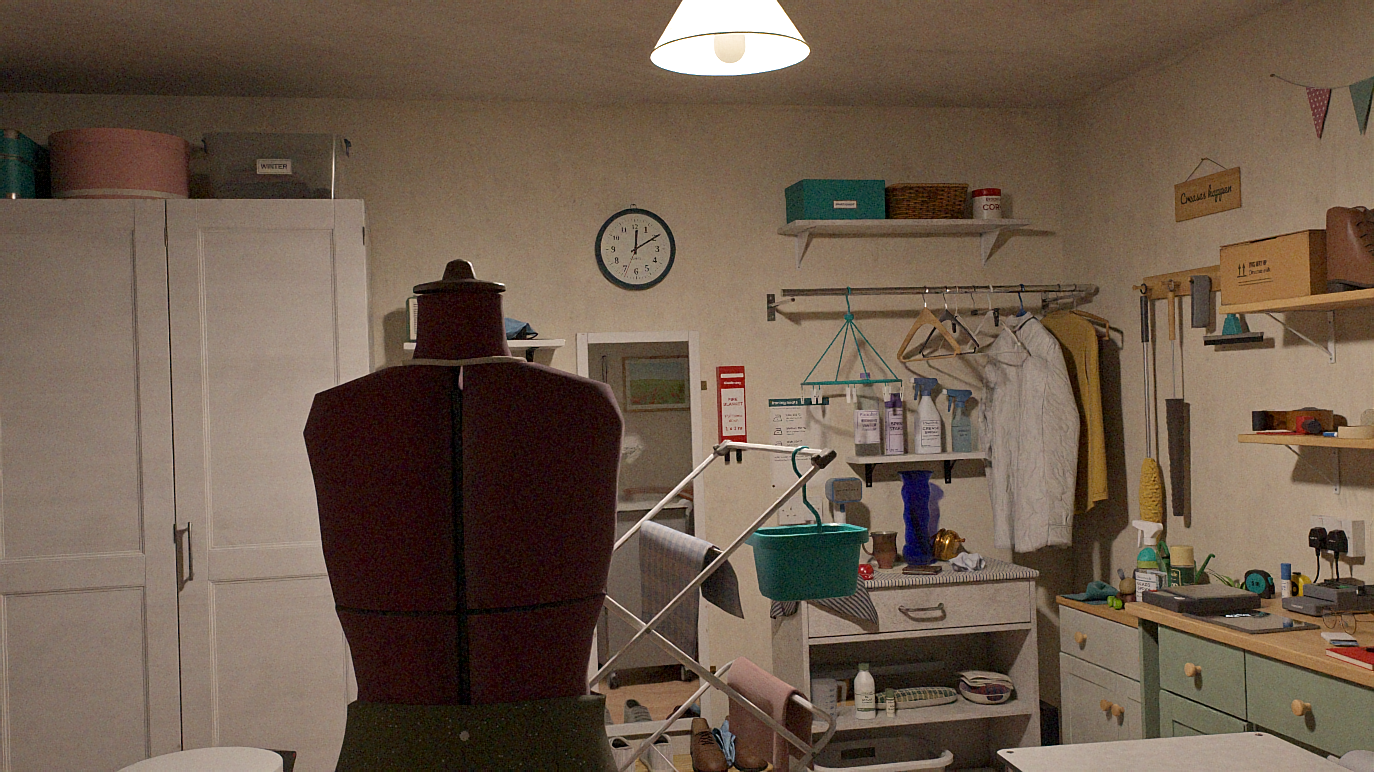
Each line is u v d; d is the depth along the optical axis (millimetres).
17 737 3305
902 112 4376
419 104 4049
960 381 4410
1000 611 4024
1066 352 4140
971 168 4426
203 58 3498
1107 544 4255
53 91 3809
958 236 4414
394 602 1249
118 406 3361
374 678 1275
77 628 3336
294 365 3451
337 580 1289
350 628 1287
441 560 1237
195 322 3394
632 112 4187
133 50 3401
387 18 3184
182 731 3379
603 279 4163
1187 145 3750
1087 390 4023
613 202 4172
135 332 3368
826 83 4008
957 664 4358
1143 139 3973
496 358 1281
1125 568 4151
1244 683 2744
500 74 3767
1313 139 3229
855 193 4127
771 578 2065
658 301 4199
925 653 4335
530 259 4115
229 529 3414
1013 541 4204
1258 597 3041
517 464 1254
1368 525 3084
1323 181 3198
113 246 3362
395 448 1251
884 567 4160
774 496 4272
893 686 4311
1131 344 4074
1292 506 3349
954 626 3993
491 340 1298
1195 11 3357
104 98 3862
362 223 3483
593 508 1299
